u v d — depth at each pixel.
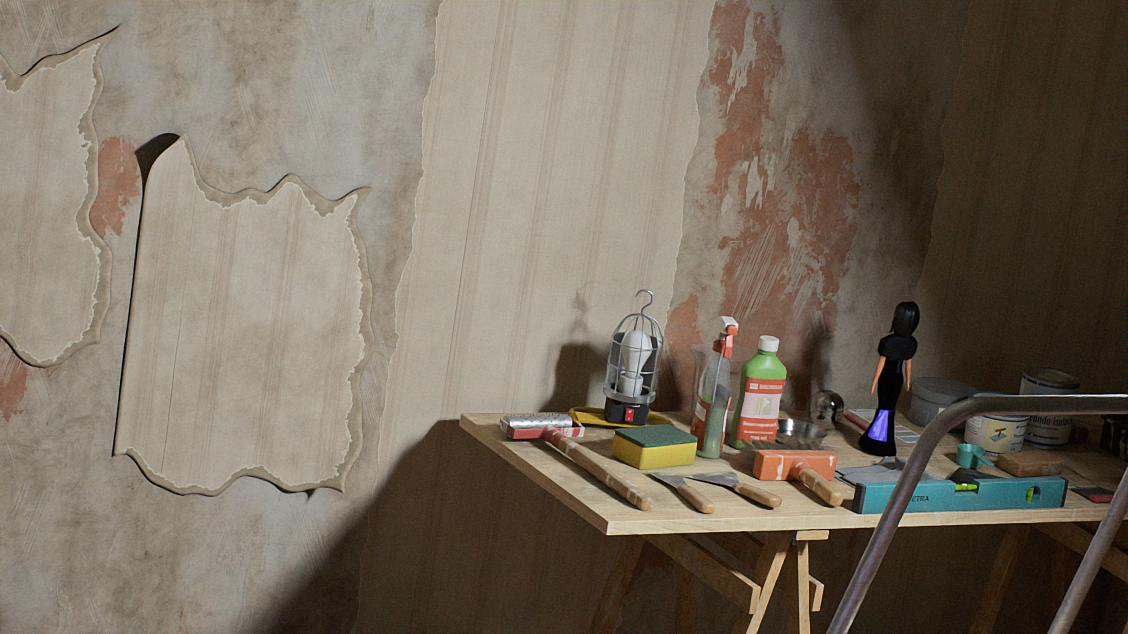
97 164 5.586
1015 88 6.421
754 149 6.186
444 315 5.987
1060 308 6.635
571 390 6.160
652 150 6.085
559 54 5.935
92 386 5.708
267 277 5.797
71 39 5.500
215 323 5.778
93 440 5.740
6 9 5.432
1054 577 6.695
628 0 5.966
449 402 6.047
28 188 5.541
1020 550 6.592
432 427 6.047
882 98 6.284
